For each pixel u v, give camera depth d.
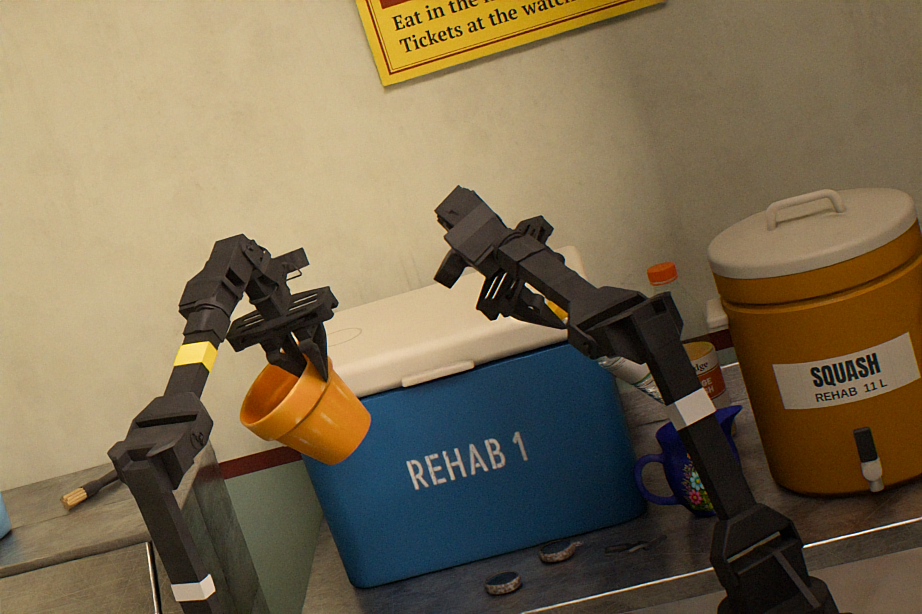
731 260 2.917
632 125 3.328
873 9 3.209
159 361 3.591
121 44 3.454
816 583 2.525
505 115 3.363
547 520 3.122
